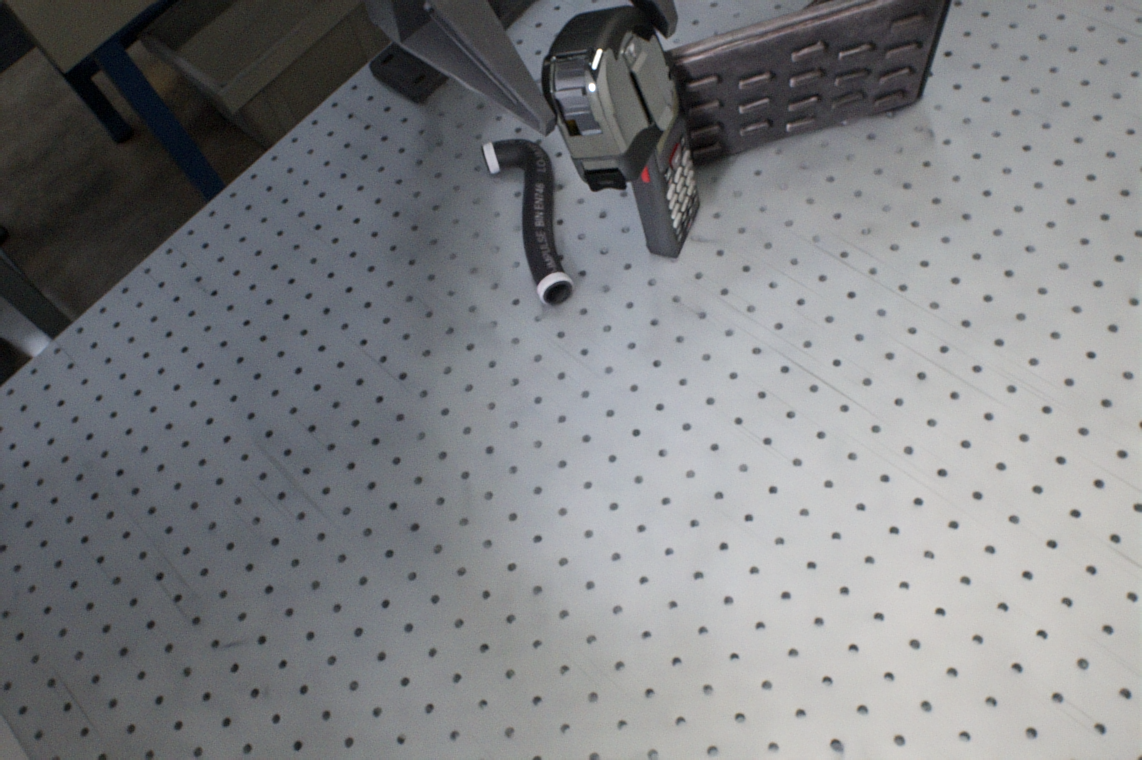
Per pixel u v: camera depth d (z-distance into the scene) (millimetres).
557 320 802
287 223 920
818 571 661
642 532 714
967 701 604
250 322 873
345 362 829
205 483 803
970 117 807
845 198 797
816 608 650
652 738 634
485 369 795
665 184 735
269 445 807
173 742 704
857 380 720
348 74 2086
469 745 658
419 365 811
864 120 829
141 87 1559
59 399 879
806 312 756
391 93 972
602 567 696
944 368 710
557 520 720
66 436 858
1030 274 729
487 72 429
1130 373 680
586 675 662
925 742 599
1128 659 596
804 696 626
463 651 689
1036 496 653
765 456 708
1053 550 635
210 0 2065
